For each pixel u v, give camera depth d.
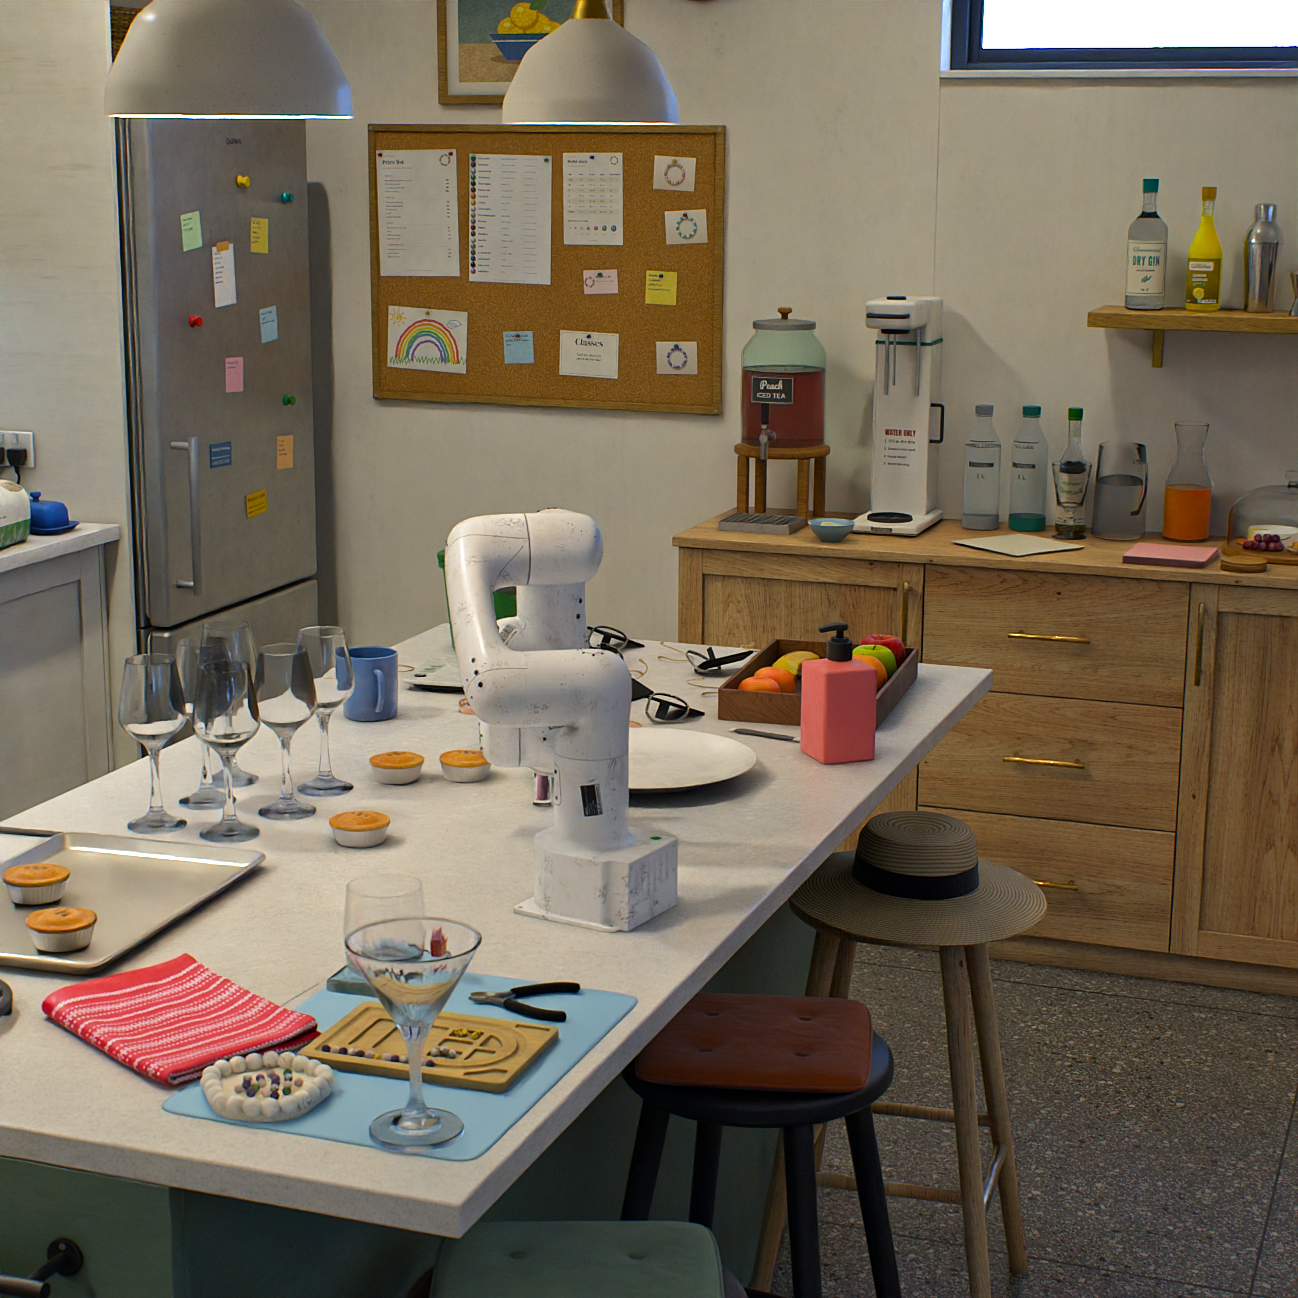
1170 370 5.022
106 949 2.364
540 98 3.041
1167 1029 4.597
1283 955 4.737
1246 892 4.745
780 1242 3.703
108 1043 2.089
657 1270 2.175
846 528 4.917
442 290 5.565
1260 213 4.792
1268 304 4.819
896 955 5.004
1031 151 5.031
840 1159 4.004
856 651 3.455
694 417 5.423
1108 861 4.825
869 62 5.114
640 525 5.525
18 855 2.615
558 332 5.483
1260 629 4.628
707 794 2.937
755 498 5.312
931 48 5.061
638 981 2.287
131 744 5.034
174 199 4.867
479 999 2.219
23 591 4.692
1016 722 4.833
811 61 5.158
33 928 2.343
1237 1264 3.639
